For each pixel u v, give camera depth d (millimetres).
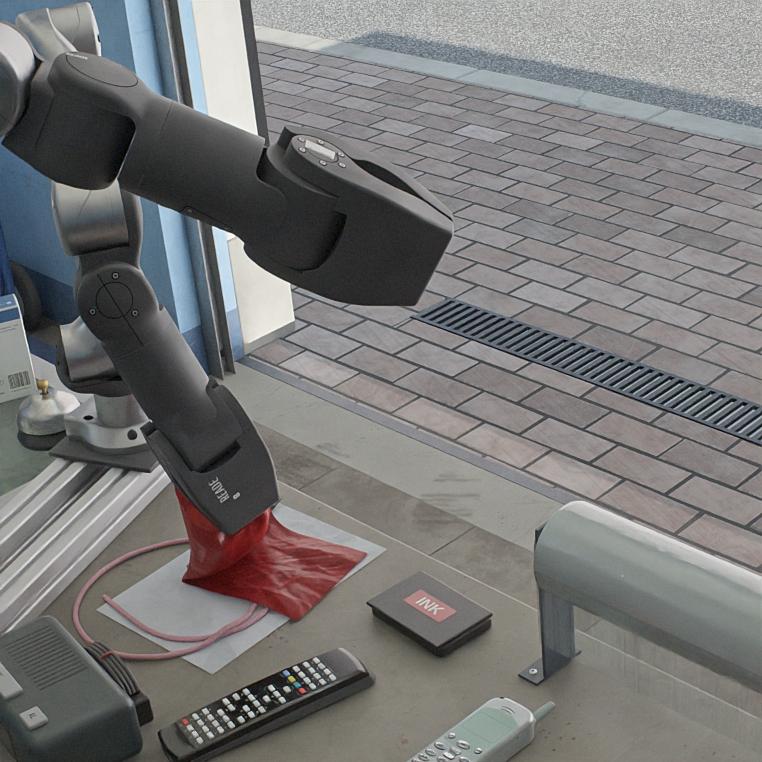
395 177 1024
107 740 1266
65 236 1306
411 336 4014
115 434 1670
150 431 1405
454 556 3128
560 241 4447
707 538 3091
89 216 1305
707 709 1282
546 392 3683
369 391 3775
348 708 1334
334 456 3520
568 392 3672
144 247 3799
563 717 1295
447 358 3885
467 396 3703
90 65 964
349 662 1356
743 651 1114
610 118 5320
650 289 4112
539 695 1323
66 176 970
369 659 1391
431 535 3203
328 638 1425
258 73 3767
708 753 1235
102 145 966
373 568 1516
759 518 3133
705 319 3930
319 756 1283
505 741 1243
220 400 1386
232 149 977
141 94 969
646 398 3600
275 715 1307
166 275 3774
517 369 3799
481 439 3520
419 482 3387
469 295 4190
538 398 3661
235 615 1469
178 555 1569
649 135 5138
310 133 1016
